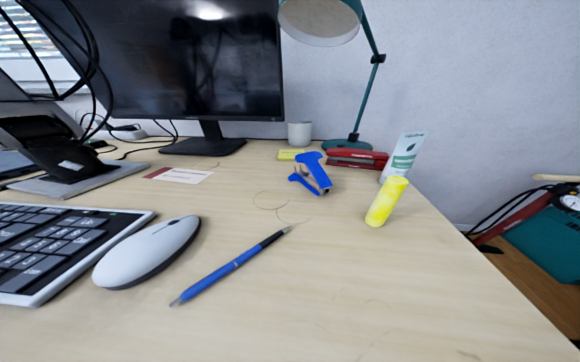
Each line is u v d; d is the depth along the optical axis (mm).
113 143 580
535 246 785
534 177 545
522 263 782
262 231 215
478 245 819
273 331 126
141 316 134
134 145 558
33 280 147
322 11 212
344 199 278
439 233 212
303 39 273
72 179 317
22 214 224
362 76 508
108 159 418
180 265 173
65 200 277
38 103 266
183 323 130
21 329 127
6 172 346
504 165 659
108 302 143
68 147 298
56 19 342
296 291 151
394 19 417
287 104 590
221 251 188
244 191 301
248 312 136
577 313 606
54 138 284
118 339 122
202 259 179
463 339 121
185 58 365
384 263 175
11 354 115
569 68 444
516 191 740
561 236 707
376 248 192
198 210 253
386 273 165
